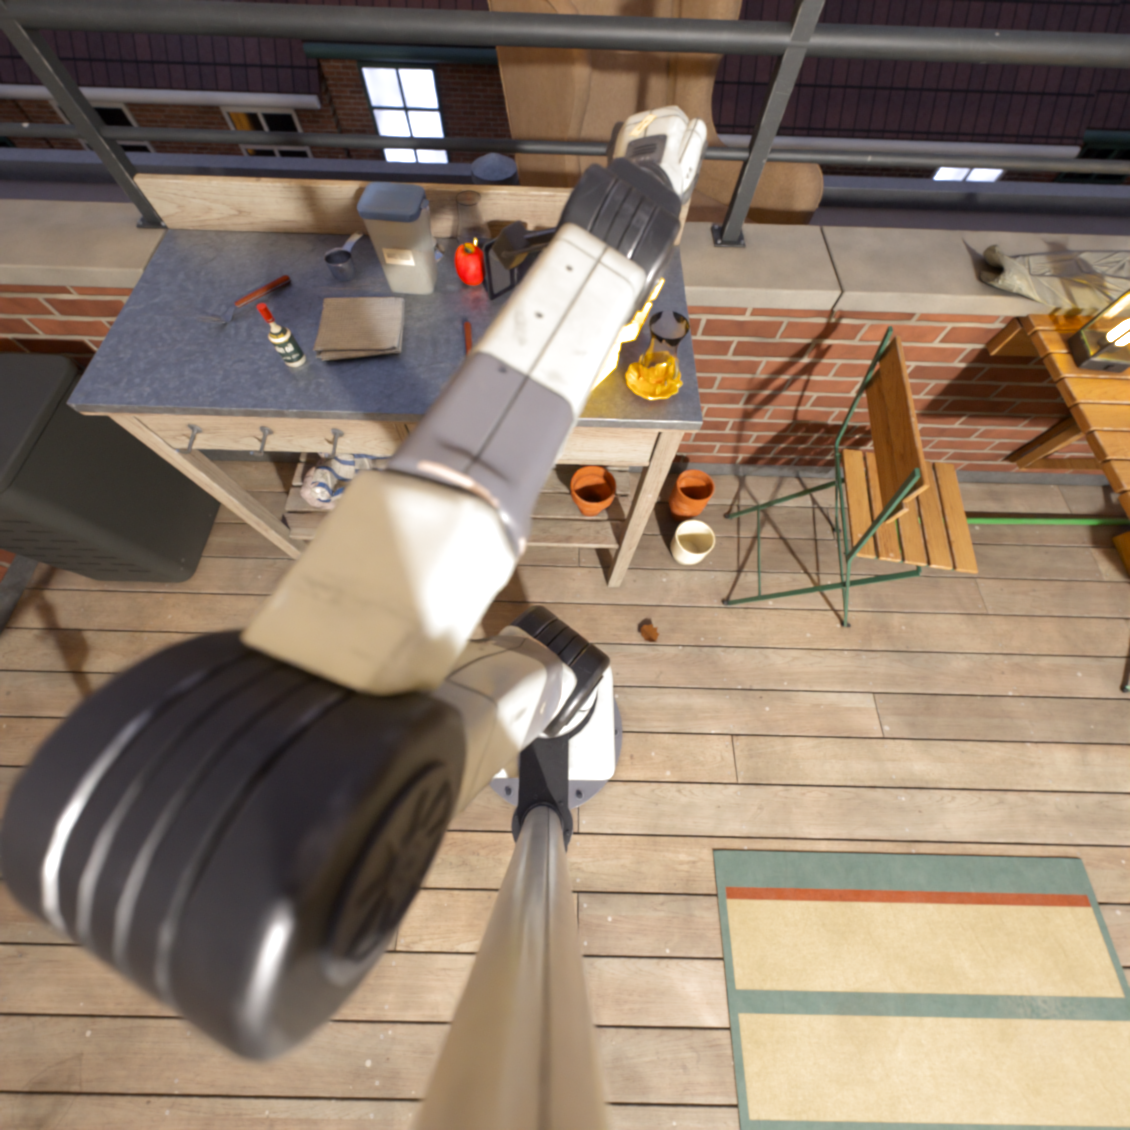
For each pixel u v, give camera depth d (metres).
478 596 0.175
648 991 1.154
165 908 0.099
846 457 1.261
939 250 1.130
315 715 0.125
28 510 1.076
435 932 1.195
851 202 2.506
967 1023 1.136
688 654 1.503
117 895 0.102
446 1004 1.137
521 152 0.976
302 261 0.919
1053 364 1.044
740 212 1.065
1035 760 1.390
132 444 1.319
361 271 0.910
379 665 0.138
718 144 1.680
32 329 1.237
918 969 1.178
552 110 1.319
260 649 0.149
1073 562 1.664
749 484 1.776
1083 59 0.822
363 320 0.837
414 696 0.145
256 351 0.818
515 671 0.290
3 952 1.163
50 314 1.192
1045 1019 1.142
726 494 1.756
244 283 0.889
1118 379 1.021
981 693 1.469
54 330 1.238
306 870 0.099
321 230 0.948
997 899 1.241
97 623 1.509
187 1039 1.103
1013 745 1.407
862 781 1.358
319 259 0.922
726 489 1.765
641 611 1.559
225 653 0.141
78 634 1.494
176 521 1.491
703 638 1.525
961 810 1.331
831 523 1.712
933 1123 1.063
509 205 0.897
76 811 0.110
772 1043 1.115
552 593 1.580
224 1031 0.096
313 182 0.875
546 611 0.516
